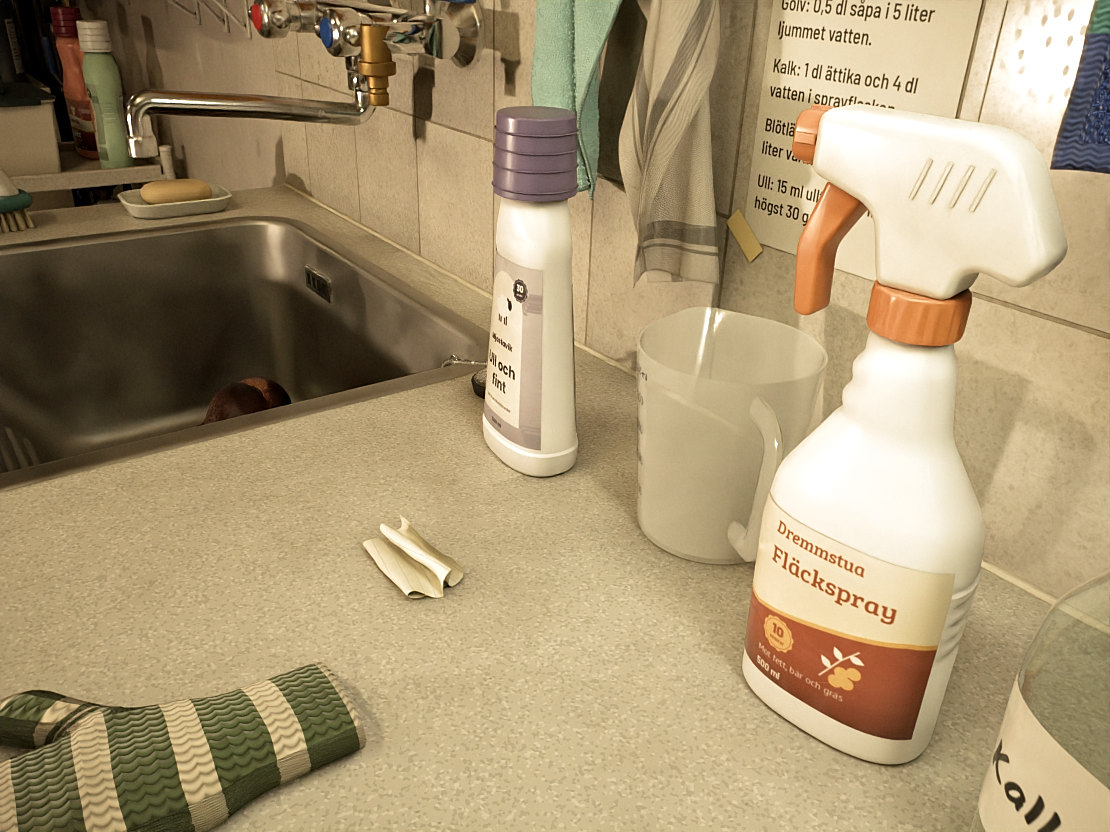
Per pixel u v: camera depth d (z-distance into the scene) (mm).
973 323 509
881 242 337
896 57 508
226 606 484
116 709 393
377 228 1098
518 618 482
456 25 822
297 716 389
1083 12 430
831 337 590
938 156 314
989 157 303
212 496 578
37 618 472
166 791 355
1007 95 466
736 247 637
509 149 531
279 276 1157
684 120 600
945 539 352
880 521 359
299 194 1260
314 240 1068
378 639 464
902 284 336
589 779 391
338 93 1095
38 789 355
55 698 402
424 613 483
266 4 876
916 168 320
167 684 433
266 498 578
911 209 325
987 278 497
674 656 460
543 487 600
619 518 570
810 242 362
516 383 588
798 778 395
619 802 381
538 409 587
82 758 364
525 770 394
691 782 391
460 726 415
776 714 428
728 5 594
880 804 385
